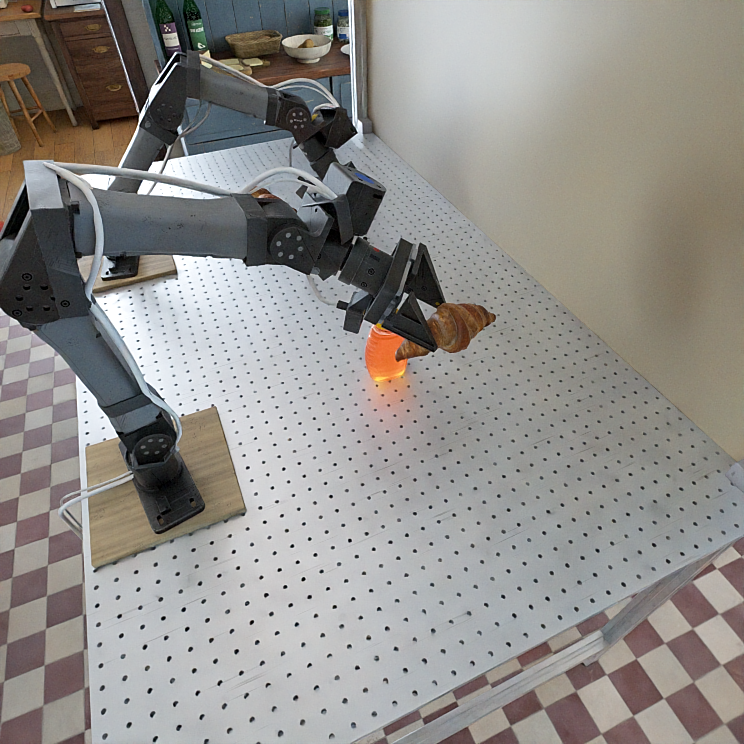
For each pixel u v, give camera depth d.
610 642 1.193
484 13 1.011
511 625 0.631
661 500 0.746
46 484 1.766
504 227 1.164
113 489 0.757
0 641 1.421
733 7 0.606
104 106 3.854
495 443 0.819
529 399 0.882
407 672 0.597
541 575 0.673
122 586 0.670
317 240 0.580
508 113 1.034
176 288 1.114
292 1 2.252
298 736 0.556
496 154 1.111
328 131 1.071
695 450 0.805
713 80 0.652
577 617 0.636
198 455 0.797
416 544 0.705
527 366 0.937
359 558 0.692
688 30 0.662
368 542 0.708
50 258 0.453
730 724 1.266
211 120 2.060
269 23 2.275
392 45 1.389
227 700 0.580
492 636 0.623
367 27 1.493
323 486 0.770
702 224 0.724
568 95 0.877
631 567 0.679
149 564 0.690
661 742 1.243
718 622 1.429
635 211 0.822
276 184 1.442
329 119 1.069
